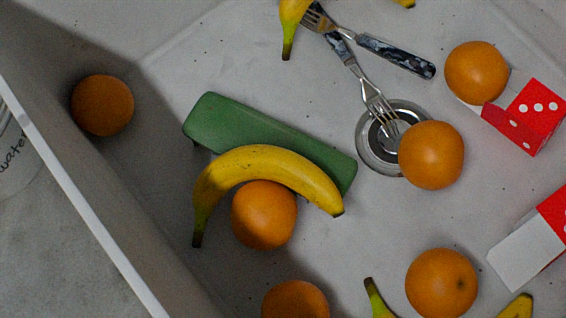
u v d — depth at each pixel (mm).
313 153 770
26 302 1370
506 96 814
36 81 729
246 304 756
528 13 808
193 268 774
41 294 1374
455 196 777
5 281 1390
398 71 839
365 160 801
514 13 831
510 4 827
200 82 859
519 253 746
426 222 770
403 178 790
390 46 822
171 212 802
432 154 724
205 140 789
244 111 797
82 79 829
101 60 827
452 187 781
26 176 1441
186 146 830
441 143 725
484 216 765
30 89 635
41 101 648
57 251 1404
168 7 838
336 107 830
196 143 823
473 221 765
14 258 1407
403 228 770
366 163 799
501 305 728
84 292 1367
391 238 767
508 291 733
